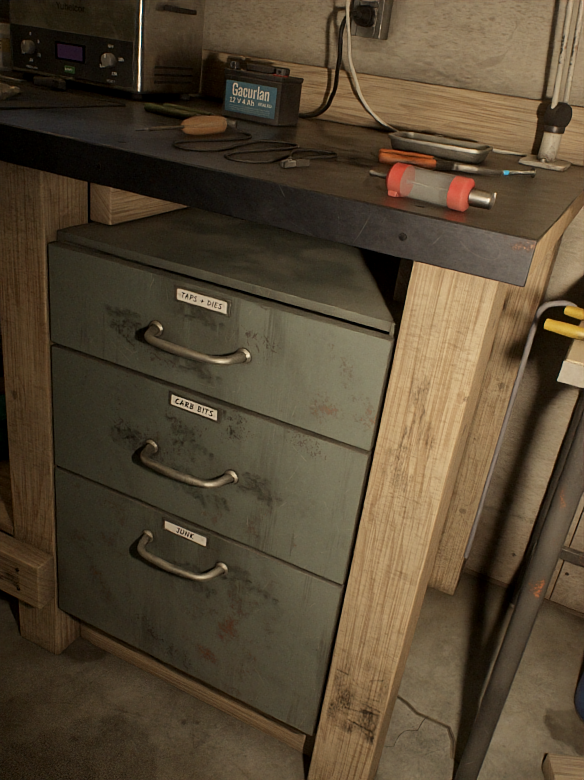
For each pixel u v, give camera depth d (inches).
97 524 43.42
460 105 49.11
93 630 51.12
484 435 54.67
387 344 30.71
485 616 59.63
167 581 42.50
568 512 34.50
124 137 33.74
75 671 49.51
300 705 41.32
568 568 59.93
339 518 35.21
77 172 32.17
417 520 33.22
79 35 48.92
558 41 46.67
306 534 36.50
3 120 33.76
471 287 28.20
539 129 47.52
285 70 44.77
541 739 49.31
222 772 44.15
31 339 40.08
